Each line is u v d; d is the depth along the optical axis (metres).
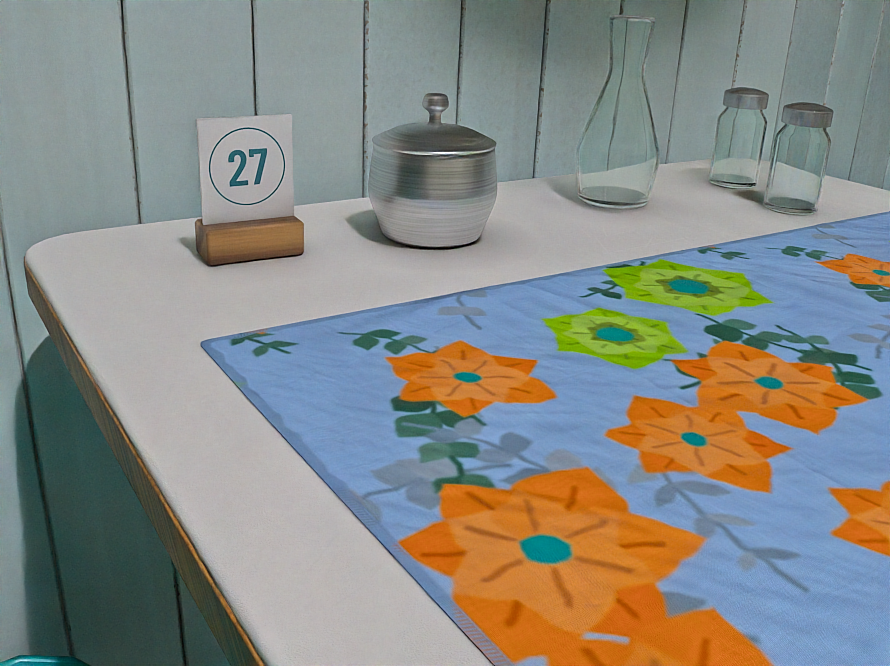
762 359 0.410
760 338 0.434
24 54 0.558
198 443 0.322
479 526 0.279
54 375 0.641
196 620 0.793
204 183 0.500
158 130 0.625
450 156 0.522
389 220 0.548
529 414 0.351
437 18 0.726
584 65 0.836
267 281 0.487
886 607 0.248
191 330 0.419
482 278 0.506
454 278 0.504
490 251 0.555
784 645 0.232
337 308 0.453
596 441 0.333
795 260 0.560
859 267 0.551
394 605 0.244
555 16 0.796
